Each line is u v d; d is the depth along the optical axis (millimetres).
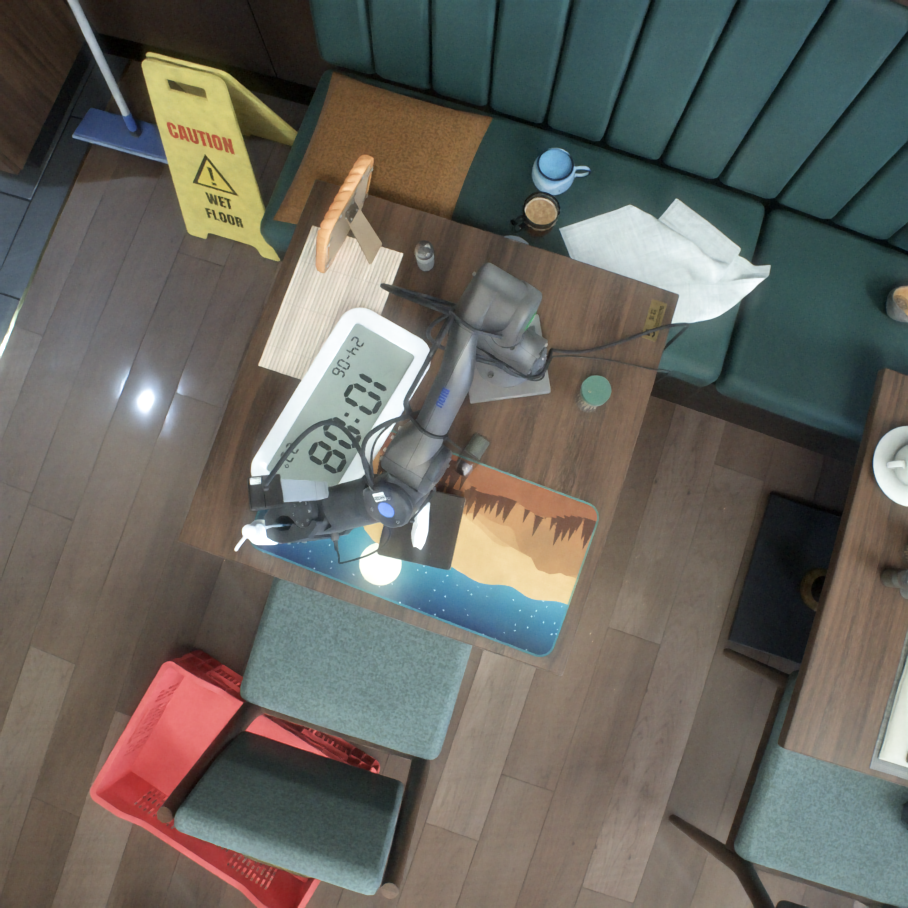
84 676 1945
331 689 1480
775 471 1989
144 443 2019
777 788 1444
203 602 1966
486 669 1937
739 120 1374
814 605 1908
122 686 1941
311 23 1729
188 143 1712
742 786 1890
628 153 1723
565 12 1275
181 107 1602
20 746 1925
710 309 1551
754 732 1907
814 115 1292
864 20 1067
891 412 1249
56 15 1922
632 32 1263
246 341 2050
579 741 1911
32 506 2003
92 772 1914
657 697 1922
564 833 1883
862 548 1221
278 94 2119
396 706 1474
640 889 1862
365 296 1280
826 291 1569
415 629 1492
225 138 1655
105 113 2118
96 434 2024
